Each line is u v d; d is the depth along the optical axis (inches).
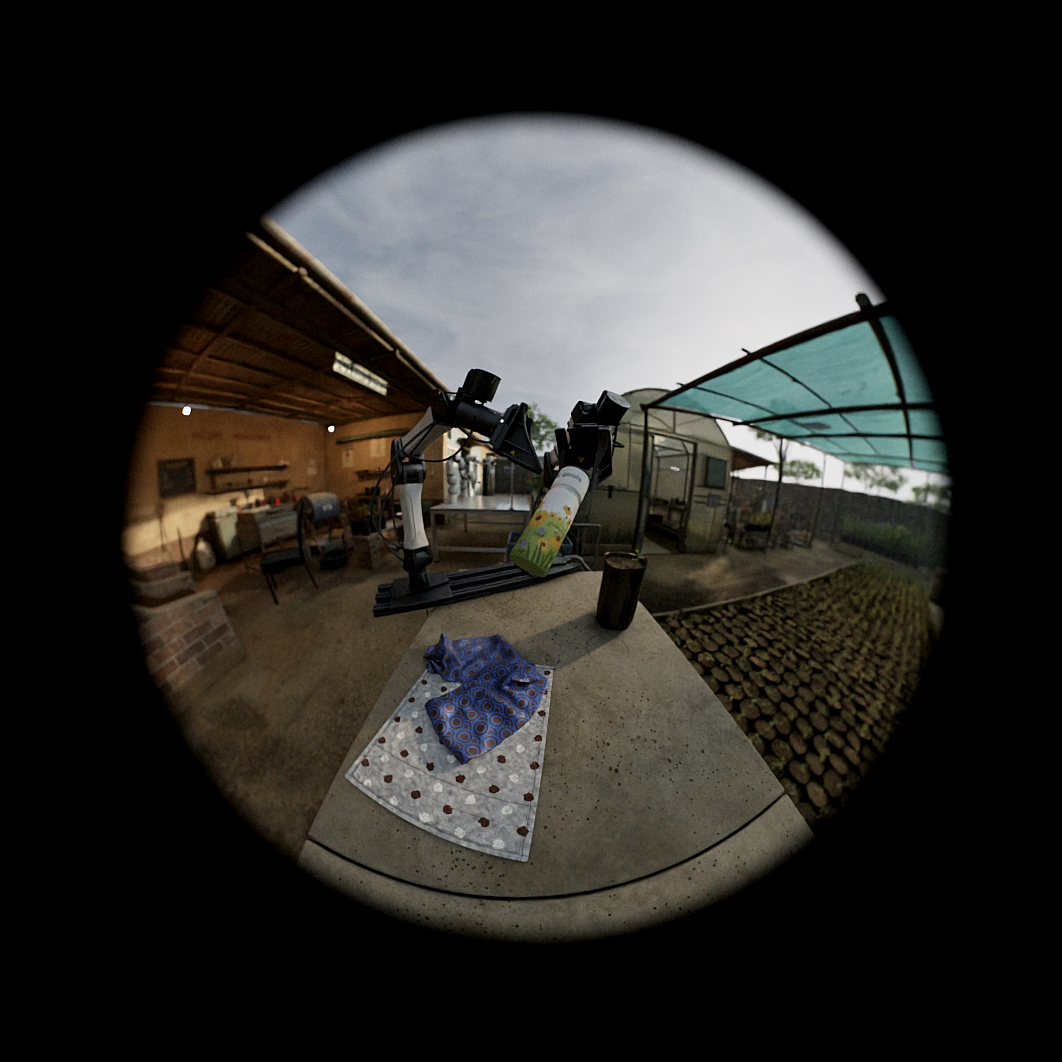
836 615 30.74
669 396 78.26
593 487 15.00
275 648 29.16
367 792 4.14
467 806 5.12
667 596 78.59
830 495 180.46
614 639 19.34
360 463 163.33
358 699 28.34
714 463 113.76
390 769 5.95
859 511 121.96
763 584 79.54
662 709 11.02
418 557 22.15
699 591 80.73
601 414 15.82
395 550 111.15
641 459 113.96
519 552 11.17
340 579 73.33
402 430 149.14
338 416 141.13
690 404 85.89
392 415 155.11
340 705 25.19
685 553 130.42
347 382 82.67
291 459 115.37
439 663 14.52
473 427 14.64
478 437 289.00
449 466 106.86
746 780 3.95
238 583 44.06
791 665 25.36
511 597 26.91
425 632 18.69
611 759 8.09
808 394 38.80
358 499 168.80
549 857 2.88
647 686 13.34
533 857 2.88
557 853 3.07
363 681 33.08
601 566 110.22
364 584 73.73
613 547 125.60
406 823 3.42
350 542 103.41
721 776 4.97
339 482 165.61
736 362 39.09
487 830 4.03
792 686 20.14
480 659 15.84
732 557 122.48
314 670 30.01
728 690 26.53
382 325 43.19
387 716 9.34
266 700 16.10
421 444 18.39
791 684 20.90
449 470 107.50
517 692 12.94
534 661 16.64
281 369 45.68
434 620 20.77
